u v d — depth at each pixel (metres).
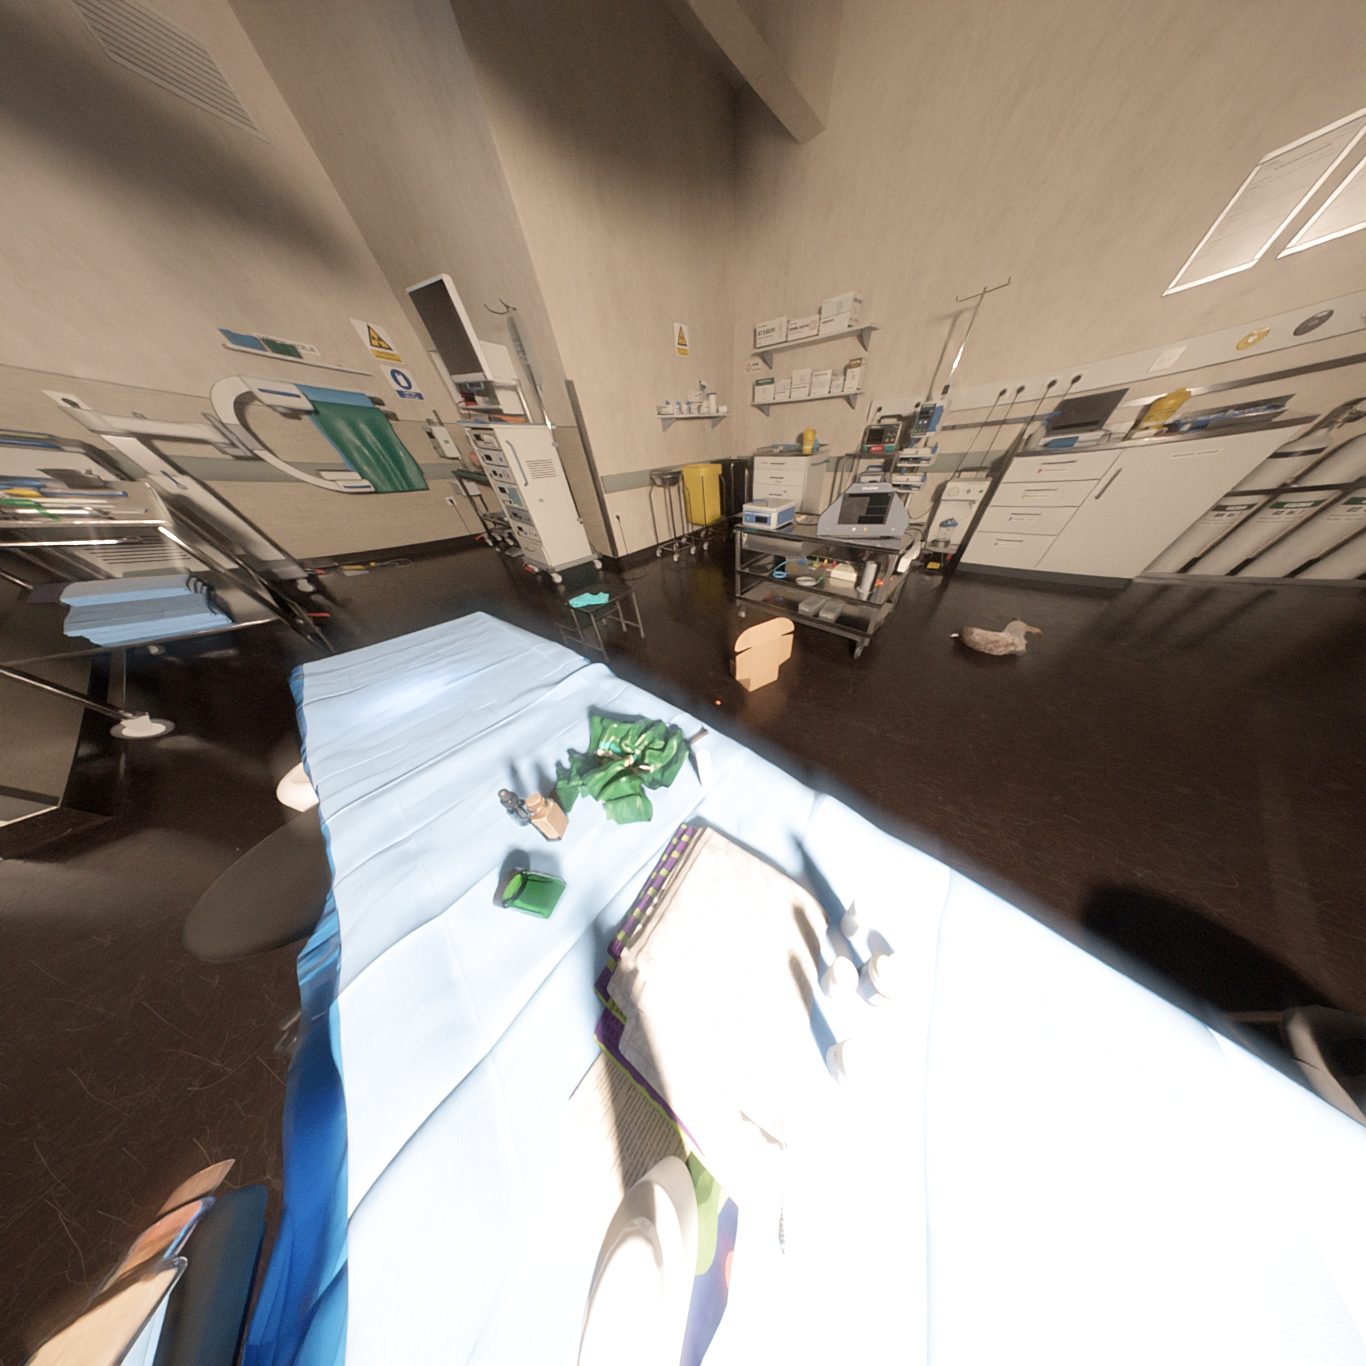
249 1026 0.940
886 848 0.441
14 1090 0.943
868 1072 0.257
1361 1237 0.285
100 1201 0.815
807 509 3.720
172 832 1.359
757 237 3.244
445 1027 0.345
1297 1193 0.291
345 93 2.627
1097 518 2.444
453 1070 0.324
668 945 0.347
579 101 2.317
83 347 2.790
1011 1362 0.251
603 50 2.362
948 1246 0.267
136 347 2.870
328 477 3.058
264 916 0.704
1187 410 2.433
